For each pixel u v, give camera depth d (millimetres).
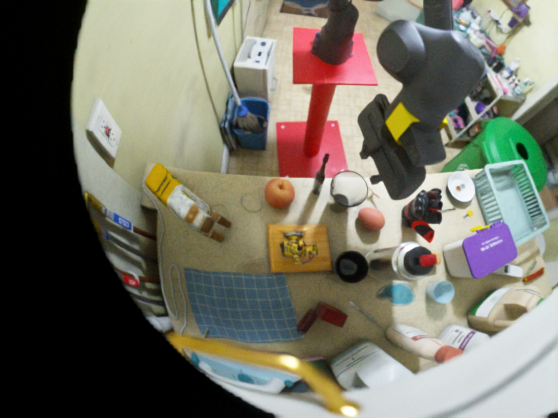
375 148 421
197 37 665
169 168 393
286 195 480
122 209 189
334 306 411
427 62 326
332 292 433
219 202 433
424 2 452
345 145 1718
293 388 195
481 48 1882
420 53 325
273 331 300
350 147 1727
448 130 2305
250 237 426
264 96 1416
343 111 1898
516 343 88
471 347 335
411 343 319
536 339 83
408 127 348
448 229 679
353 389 203
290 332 318
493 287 594
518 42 1869
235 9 1048
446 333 431
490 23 2047
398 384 67
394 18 3073
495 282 609
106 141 165
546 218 748
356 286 467
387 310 452
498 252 556
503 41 2026
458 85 312
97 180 113
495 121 1510
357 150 1738
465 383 59
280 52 1961
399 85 2395
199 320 209
